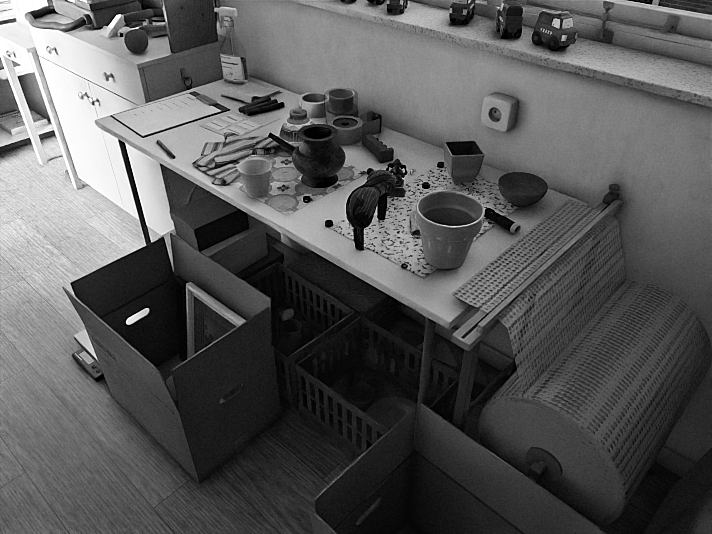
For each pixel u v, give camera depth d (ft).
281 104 6.382
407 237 4.424
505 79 4.993
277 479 5.553
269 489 5.470
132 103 7.116
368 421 5.273
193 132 5.912
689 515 3.974
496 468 3.947
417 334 6.879
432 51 5.372
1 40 9.060
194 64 7.129
